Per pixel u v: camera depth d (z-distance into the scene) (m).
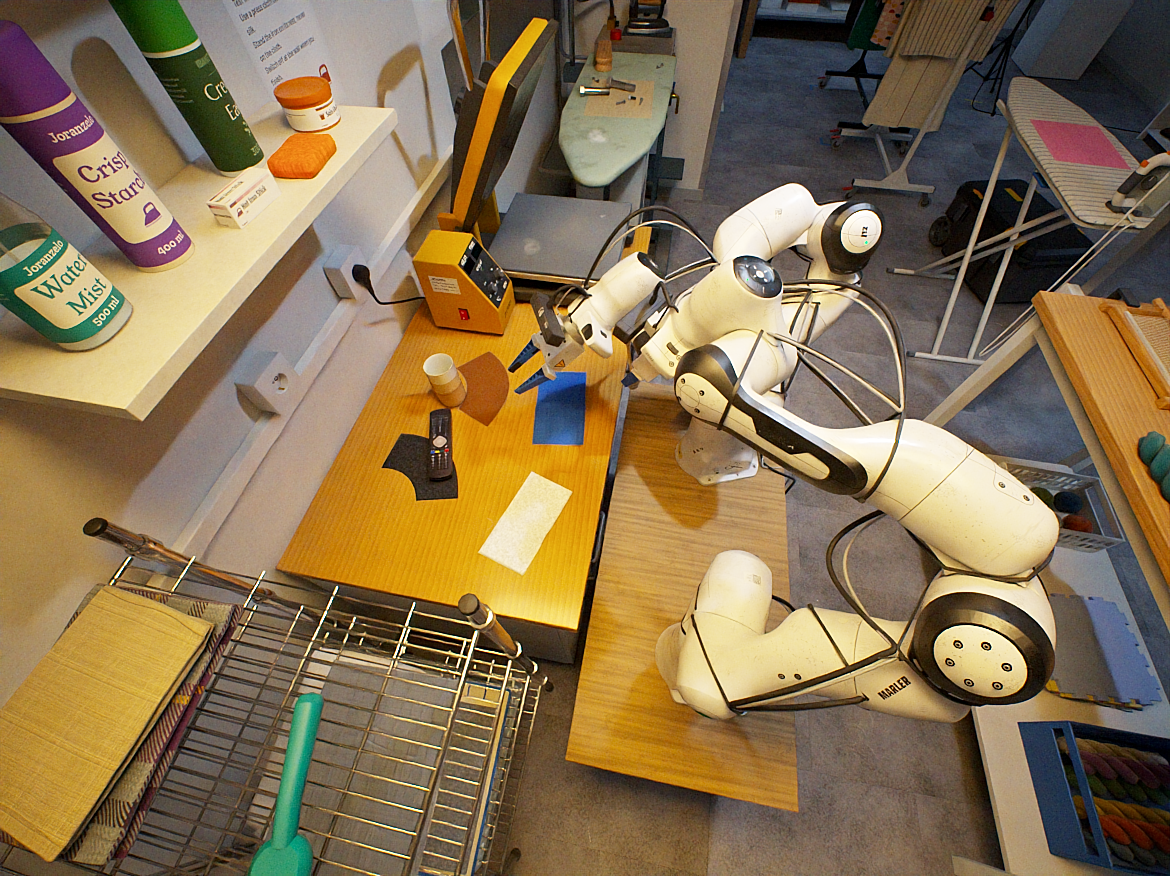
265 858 0.424
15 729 0.457
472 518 0.998
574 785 1.384
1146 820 1.131
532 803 1.361
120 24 0.550
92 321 0.442
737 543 1.134
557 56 2.323
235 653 0.883
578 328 0.880
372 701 0.758
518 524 0.982
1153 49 3.825
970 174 3.222
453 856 0.853
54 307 0.414
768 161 3.332
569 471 1.058
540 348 0.968
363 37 0.968
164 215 0.501
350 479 1.053
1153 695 1.282
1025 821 1.181
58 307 0.416
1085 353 1.130
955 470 0.460
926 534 0.486
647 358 0.679
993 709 1.320
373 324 1.168
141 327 0.474
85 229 0.551
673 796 1.366
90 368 0.444
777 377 0.598
